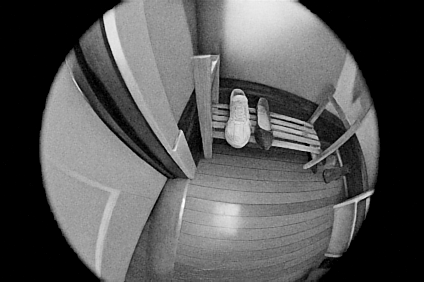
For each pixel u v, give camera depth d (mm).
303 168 477
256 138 382
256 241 331
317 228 285
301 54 211
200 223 389
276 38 204
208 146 425
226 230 370
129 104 118
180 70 234
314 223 309
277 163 508
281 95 416
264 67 337
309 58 204
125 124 164
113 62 60
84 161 107
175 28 133
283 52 245
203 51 326
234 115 375
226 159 529
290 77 330
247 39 249
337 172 356
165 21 94
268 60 303
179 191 453
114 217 193
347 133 171
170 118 206
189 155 362
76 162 88
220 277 242
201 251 322
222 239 350
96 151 135
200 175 494
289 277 152
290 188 437
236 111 368
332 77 196
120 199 219
